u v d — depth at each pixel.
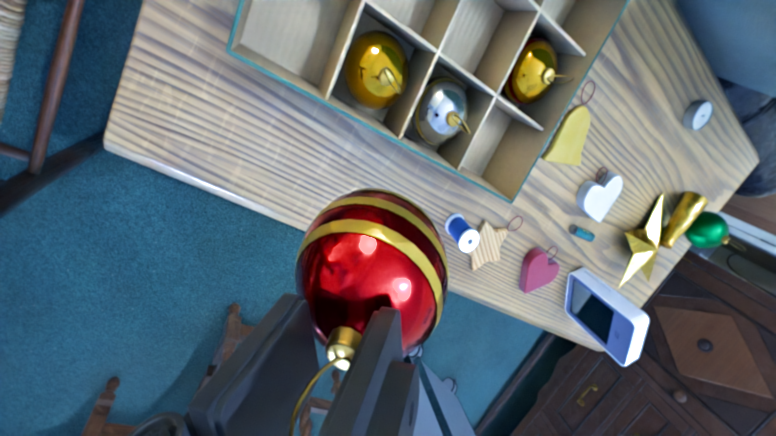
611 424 1.479
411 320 0.106
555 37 0.331
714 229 0.559
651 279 0.655
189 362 1.244
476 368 1.838
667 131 0.499
